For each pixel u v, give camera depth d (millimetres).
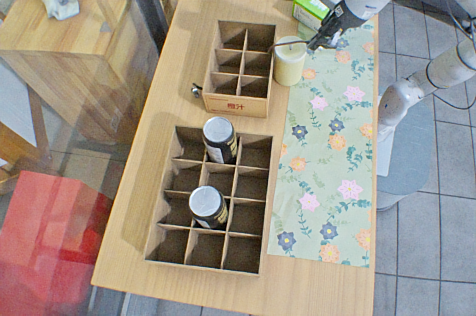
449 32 1864
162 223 707
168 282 686
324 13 870
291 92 852
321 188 756
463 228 1445
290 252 704
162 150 796
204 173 726
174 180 761
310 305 667
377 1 568
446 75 797
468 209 1476
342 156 785
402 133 1292
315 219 730
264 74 870
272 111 833
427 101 1688
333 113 828
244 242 710
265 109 781
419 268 1386
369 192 751
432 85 920
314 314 660
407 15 1908
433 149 1588
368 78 865
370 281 682
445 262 1392
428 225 1454
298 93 850
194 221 677
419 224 1456
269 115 829
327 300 670
